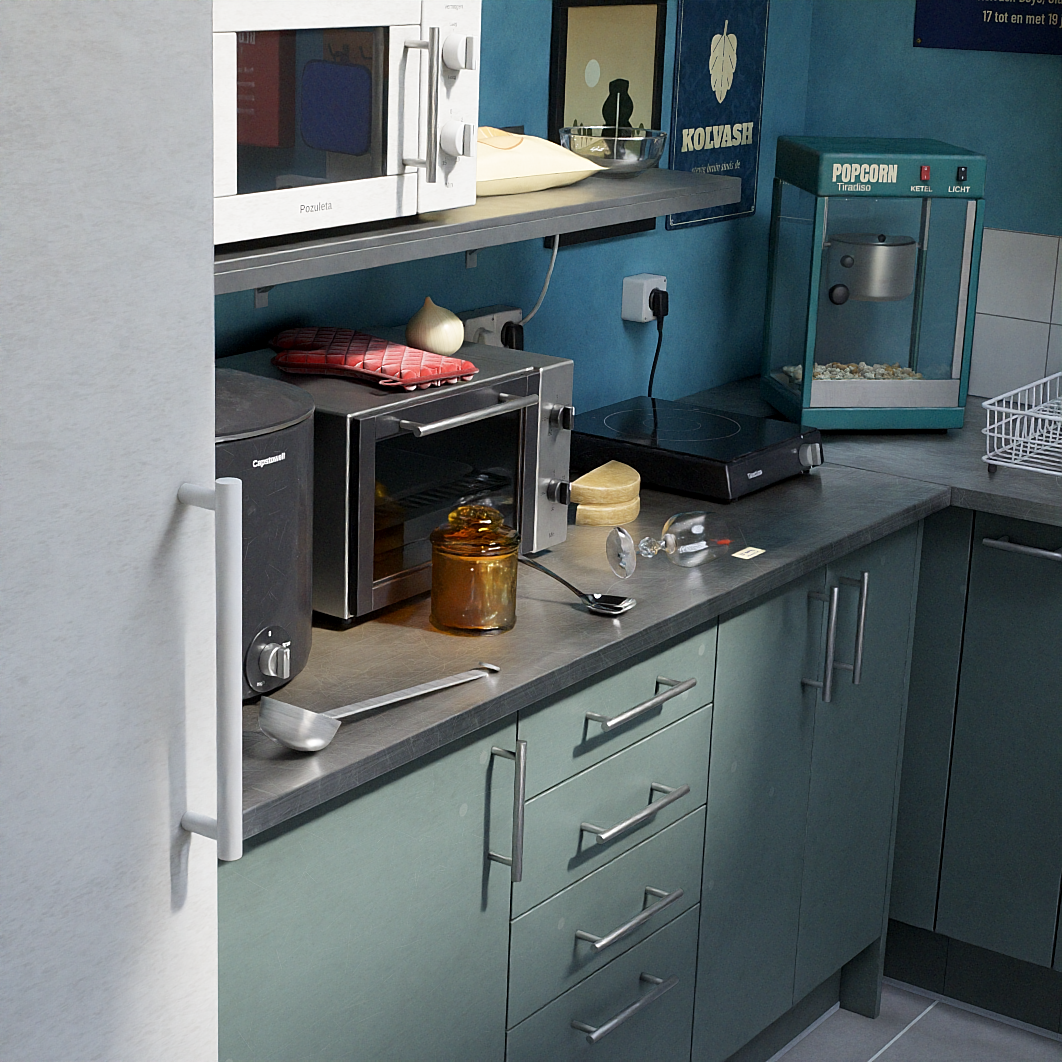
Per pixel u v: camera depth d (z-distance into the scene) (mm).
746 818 2983
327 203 2331
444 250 2499
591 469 3223
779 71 3847
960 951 3541
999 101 3736
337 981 2257
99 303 1711
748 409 3706
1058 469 3285
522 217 2615
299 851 2161
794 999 3234
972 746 3376
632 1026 2822
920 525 3285
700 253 3740
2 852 1738
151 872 1892
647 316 3552
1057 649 3259
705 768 2853
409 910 2343
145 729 1850
